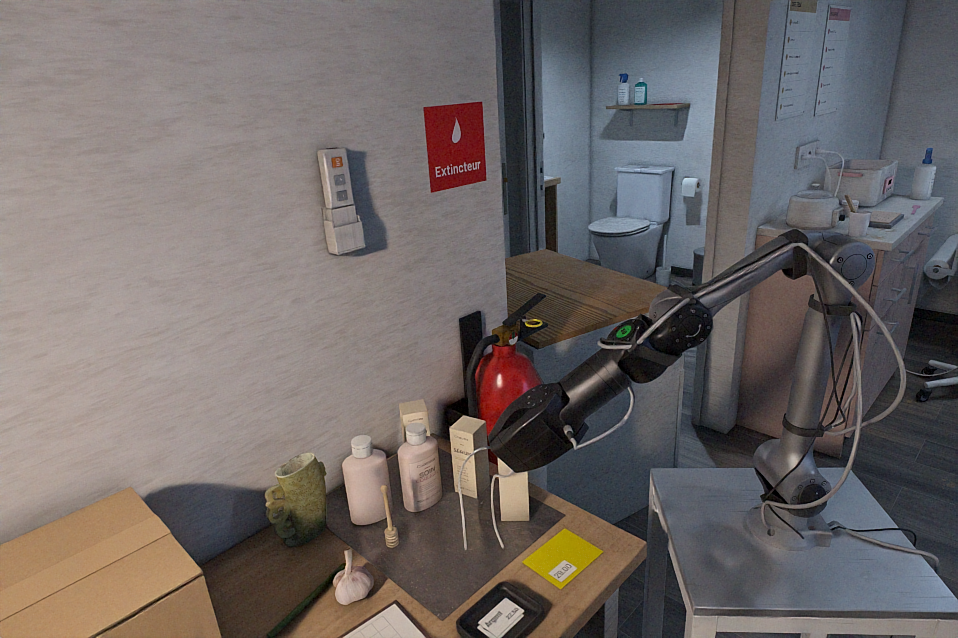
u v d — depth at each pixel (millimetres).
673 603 1794
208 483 926
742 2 2061
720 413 2590
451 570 897
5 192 676
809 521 964
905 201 2613
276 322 951
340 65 937
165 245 809
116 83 730
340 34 926
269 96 867
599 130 4739
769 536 957
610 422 1955
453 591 860
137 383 821
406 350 1162
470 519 999
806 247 787
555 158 4551
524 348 1728
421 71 1049
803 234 795
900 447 2440
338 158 941
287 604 858
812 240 817
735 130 2201
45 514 774
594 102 4697
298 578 902
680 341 805
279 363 970
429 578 885
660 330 808
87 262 748
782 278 2340
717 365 2532
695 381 2615
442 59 1076
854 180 2536
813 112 2534
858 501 1038
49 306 729
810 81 2431
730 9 2082
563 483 1917
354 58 951
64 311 741
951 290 3470
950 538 1970
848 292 809
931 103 3282
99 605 620
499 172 1243
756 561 926
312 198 951
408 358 1171
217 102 818
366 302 1069
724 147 2246
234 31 814
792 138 2421
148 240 793
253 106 854
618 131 4628
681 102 4226
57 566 674
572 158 4702
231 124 837
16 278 700
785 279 2334
